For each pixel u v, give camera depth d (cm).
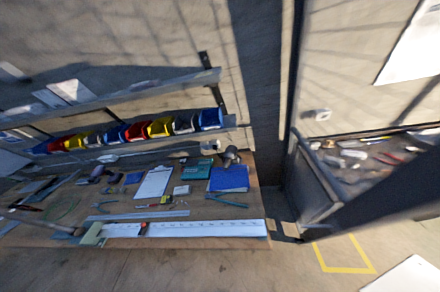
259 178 151.8
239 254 122.0
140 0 44.3
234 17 47.3
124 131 80.1
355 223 35.0
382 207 25.9
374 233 113.8
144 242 69.1
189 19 47.8
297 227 119.2
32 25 49.5
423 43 51.9
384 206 25.4
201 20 48.0
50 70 61.9
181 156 117.6
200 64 59.4
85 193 108.5
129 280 124.1
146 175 109.5
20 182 140.0
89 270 137.6
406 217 24.2
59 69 61.5
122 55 56.9
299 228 118.3
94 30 50.5
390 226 115.2
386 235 111.3
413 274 92.4
